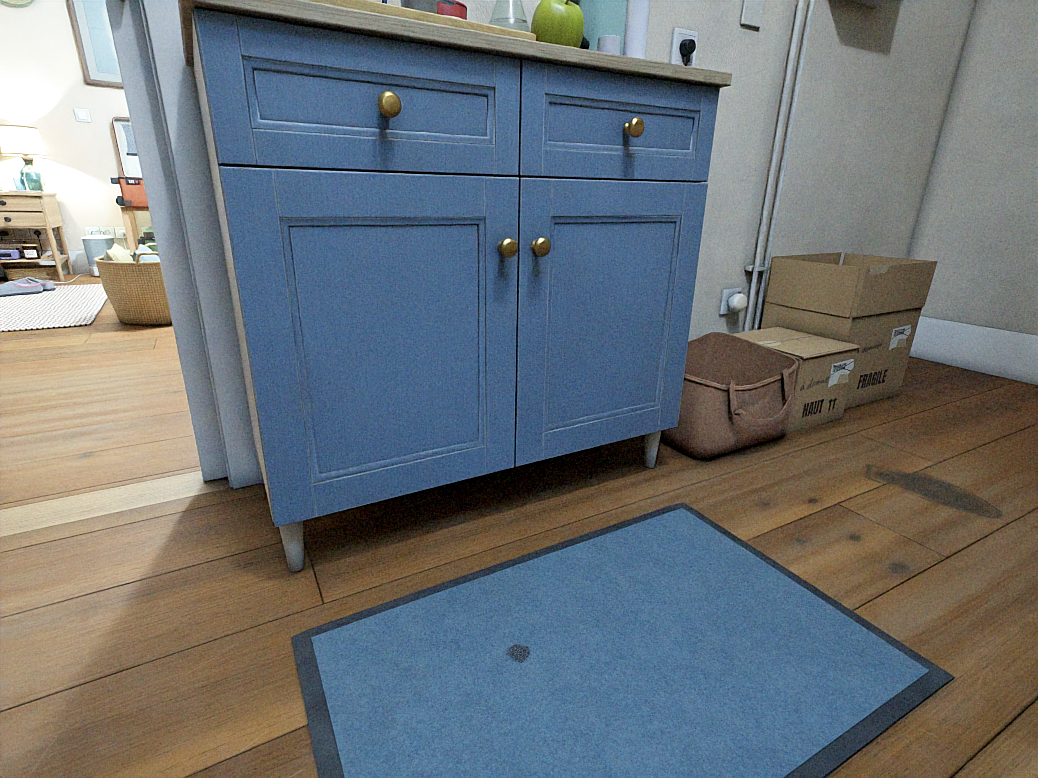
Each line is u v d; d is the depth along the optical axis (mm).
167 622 832
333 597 885
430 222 839
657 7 1372
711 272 1742
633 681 733
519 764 625
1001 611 885
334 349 828
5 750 647
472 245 887
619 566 958
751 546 1028
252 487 1209
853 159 1917
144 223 4234
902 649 800
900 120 1978
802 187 1832
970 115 2036
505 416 1013
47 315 2763
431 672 742
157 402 1683
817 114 1763
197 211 1019
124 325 2617
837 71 1749
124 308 2577
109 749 647
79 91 3849
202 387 1157
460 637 800
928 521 1124
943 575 965
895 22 1811
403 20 727
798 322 1727
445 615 841
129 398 1712
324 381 835
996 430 1575
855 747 656
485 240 890
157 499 1159
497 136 850
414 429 935
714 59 1503
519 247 924
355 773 614
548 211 930
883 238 2147
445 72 785
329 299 803
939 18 1913
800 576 953
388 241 819
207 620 837
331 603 872
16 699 710
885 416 1662
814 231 1931
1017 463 1381
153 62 938
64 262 4063
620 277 1057
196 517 1097
